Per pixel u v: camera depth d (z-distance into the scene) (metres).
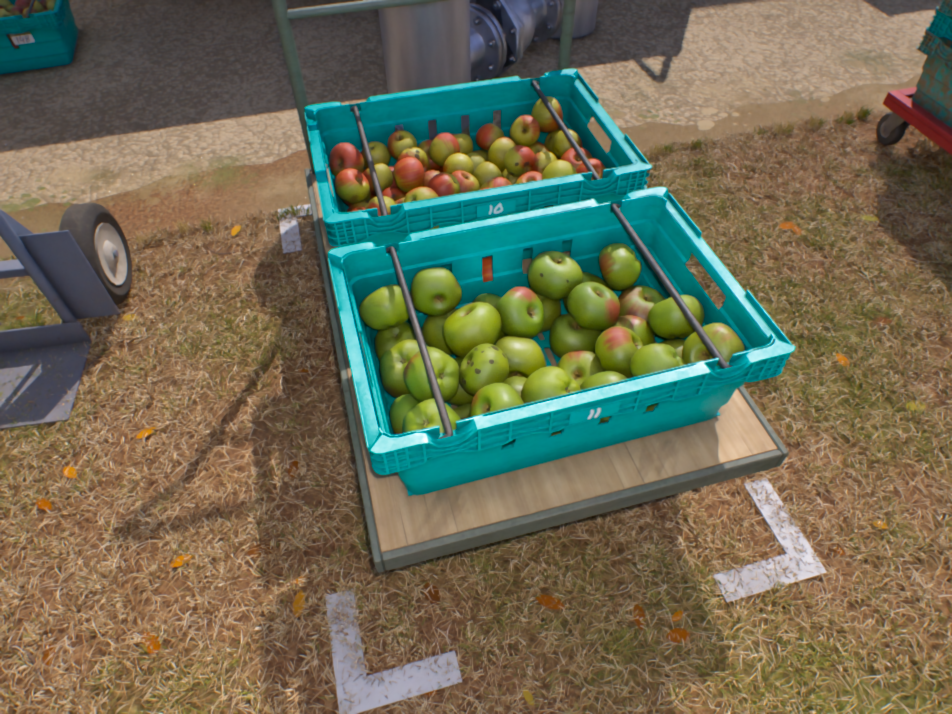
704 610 1.118
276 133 2.122
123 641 1.096
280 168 1.991
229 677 1.057
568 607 1.114
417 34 1.827
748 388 1.427
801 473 1.278
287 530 1.223
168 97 2.285
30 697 1.029
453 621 1.111
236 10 2.766
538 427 0.840
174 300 1.611
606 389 0.836
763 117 2.150
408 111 1.358
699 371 0.854
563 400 0.826
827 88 2.271
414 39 1.840
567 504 0.949
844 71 2.350
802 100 2.217
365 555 1.189
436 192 1.201
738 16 2.665
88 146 2.086
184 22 2.696
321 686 1.047
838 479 1.269
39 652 1.080
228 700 1.035
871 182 1.901
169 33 2.633
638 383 0.842
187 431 1.371
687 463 0.991
